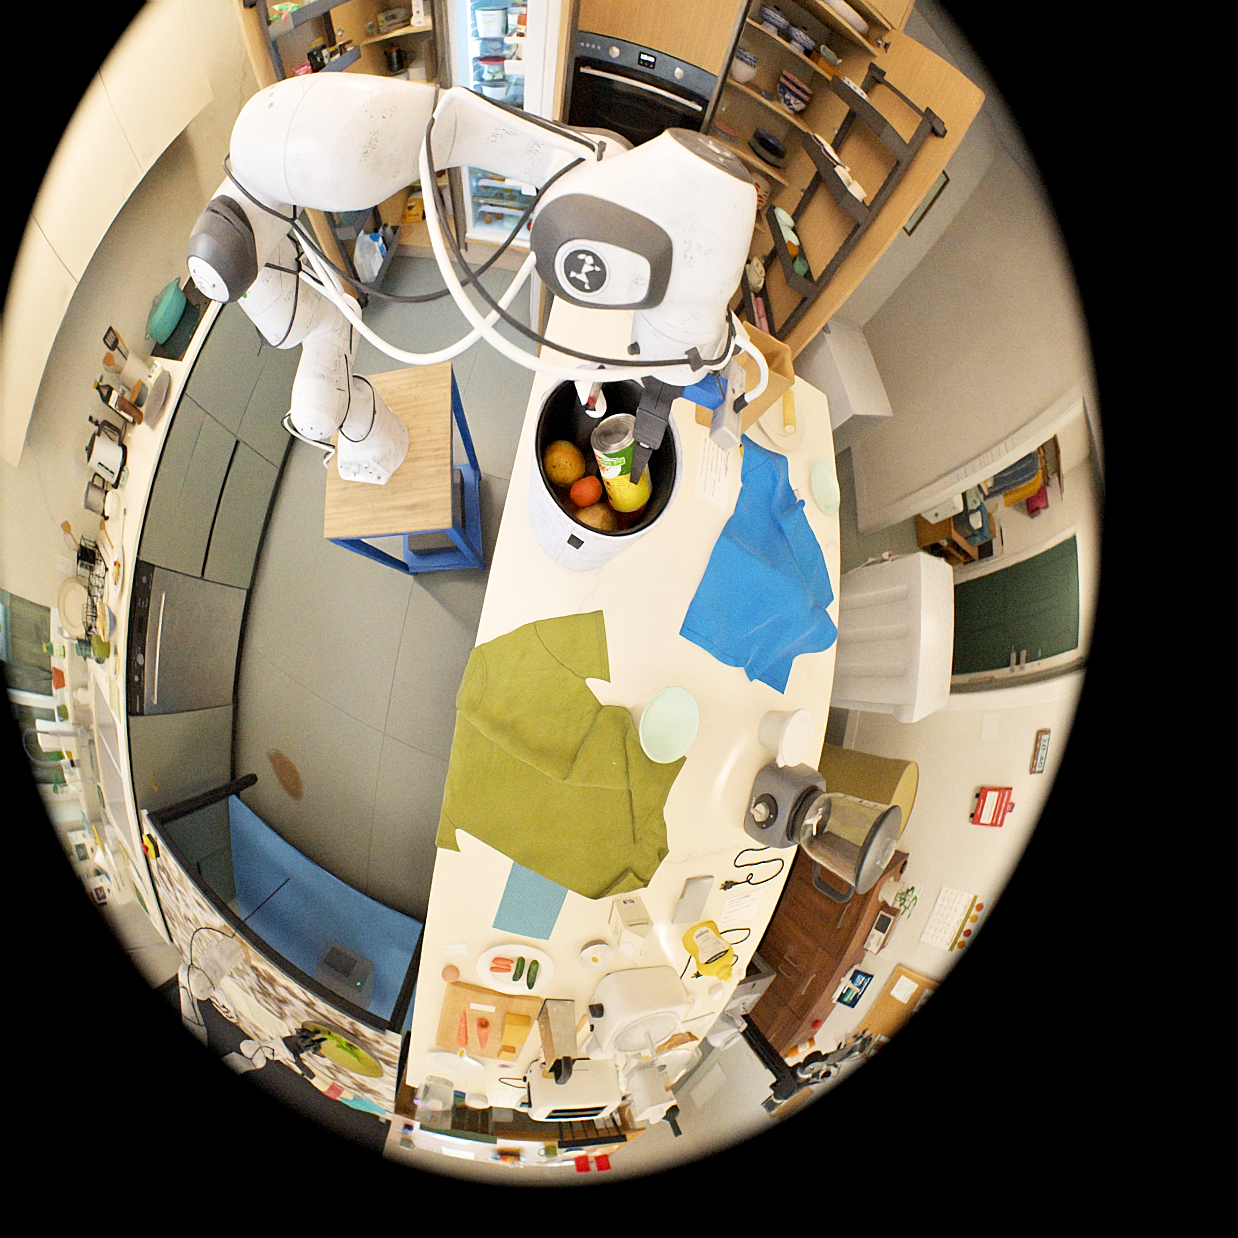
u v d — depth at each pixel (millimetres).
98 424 466
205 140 595
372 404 644
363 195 197
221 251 172
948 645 703
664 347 266
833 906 608
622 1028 260
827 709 615
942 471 996
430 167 173
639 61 787
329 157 152
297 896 798
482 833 526
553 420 536
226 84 504
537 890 493
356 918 832
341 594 1478
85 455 417
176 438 763
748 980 603
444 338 1877
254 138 122
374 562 1534
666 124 1270
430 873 1144
